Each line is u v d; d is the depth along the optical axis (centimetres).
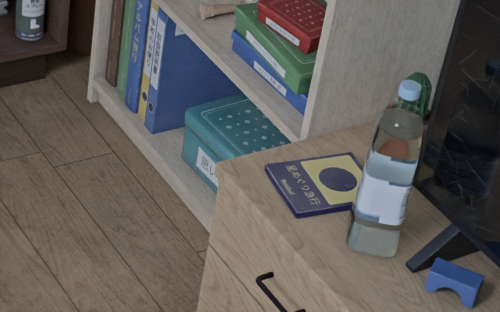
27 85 321.0
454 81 210.7
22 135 305.0
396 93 249.9
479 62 204.8
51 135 306.6
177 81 295.1
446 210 219.5
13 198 286.9
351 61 237.8
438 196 220.3
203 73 298.1
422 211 231.0
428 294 214.0
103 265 274.1
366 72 241.7
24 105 314.3
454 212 217.8
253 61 262.2
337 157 237.7
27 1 308.4
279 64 253.1
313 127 242.6
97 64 313.1
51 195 289.5
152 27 290.9
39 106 314.9
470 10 204.0
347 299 210.2
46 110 314.0
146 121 301.4
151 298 268.3
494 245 211.2
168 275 274.4
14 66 317.1
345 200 228.1
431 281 213.3
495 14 199.6
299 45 253.0
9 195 287.5
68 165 298.6
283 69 252.0
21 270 269.5
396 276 216.3
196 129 285.3
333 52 233.8
